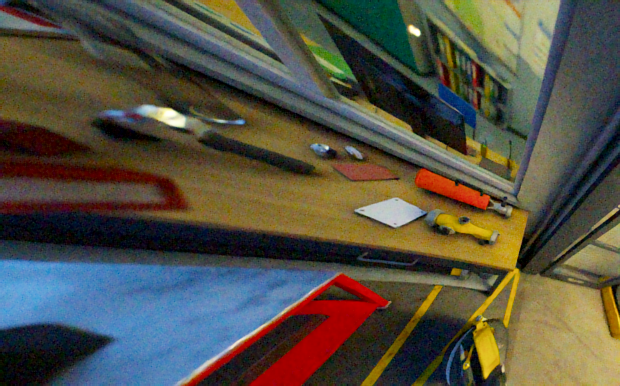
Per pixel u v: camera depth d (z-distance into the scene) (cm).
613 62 65.3
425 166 99.6
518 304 158.7
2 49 72.8
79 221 64.9
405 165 99.6
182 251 97.8
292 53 81.0
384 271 118.1
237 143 69.4
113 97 73.8
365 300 108.0
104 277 62.6
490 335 79.3
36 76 71.5
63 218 64.1
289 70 85.2
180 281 64.4
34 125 61.7
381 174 89.1
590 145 85.2
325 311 100.9
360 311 104.0
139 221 63.9
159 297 62.3
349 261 107.5
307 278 70.2
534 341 148.3
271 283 67.6
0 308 58.3
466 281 132.8
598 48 63.3
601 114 75.5
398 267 114.5
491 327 90.1
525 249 162.8
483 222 99.2
